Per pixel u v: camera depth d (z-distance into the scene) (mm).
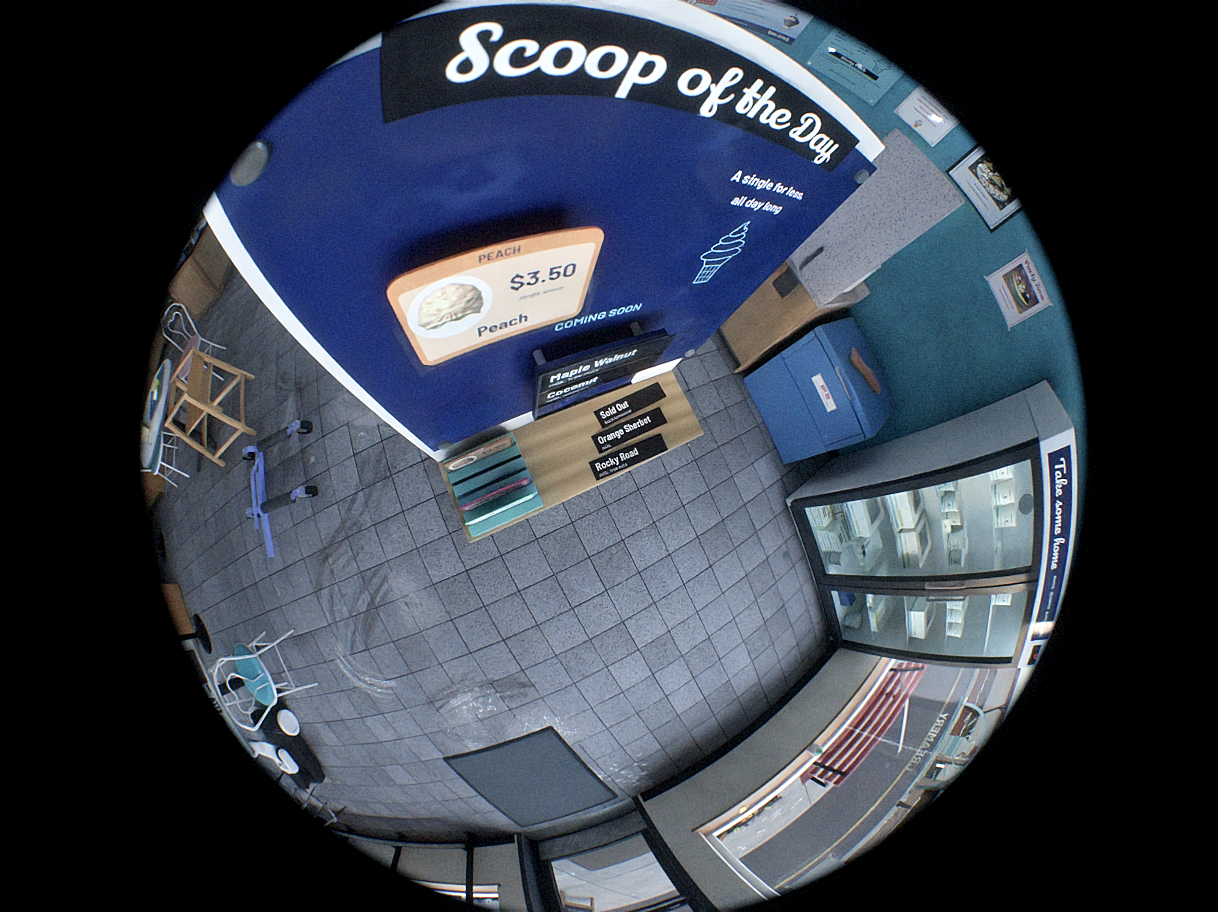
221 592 705
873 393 1414
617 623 1541
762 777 1000
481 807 939
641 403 819
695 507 1813
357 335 185
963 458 767
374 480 1368
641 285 338
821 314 1459
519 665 1352
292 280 99
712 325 575
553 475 721
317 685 893
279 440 1115
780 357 1730
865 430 1352
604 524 1654
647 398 828
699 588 1703
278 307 119
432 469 1477
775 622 1780
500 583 1441
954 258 731
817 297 1284
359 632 1130
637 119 121
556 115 103
